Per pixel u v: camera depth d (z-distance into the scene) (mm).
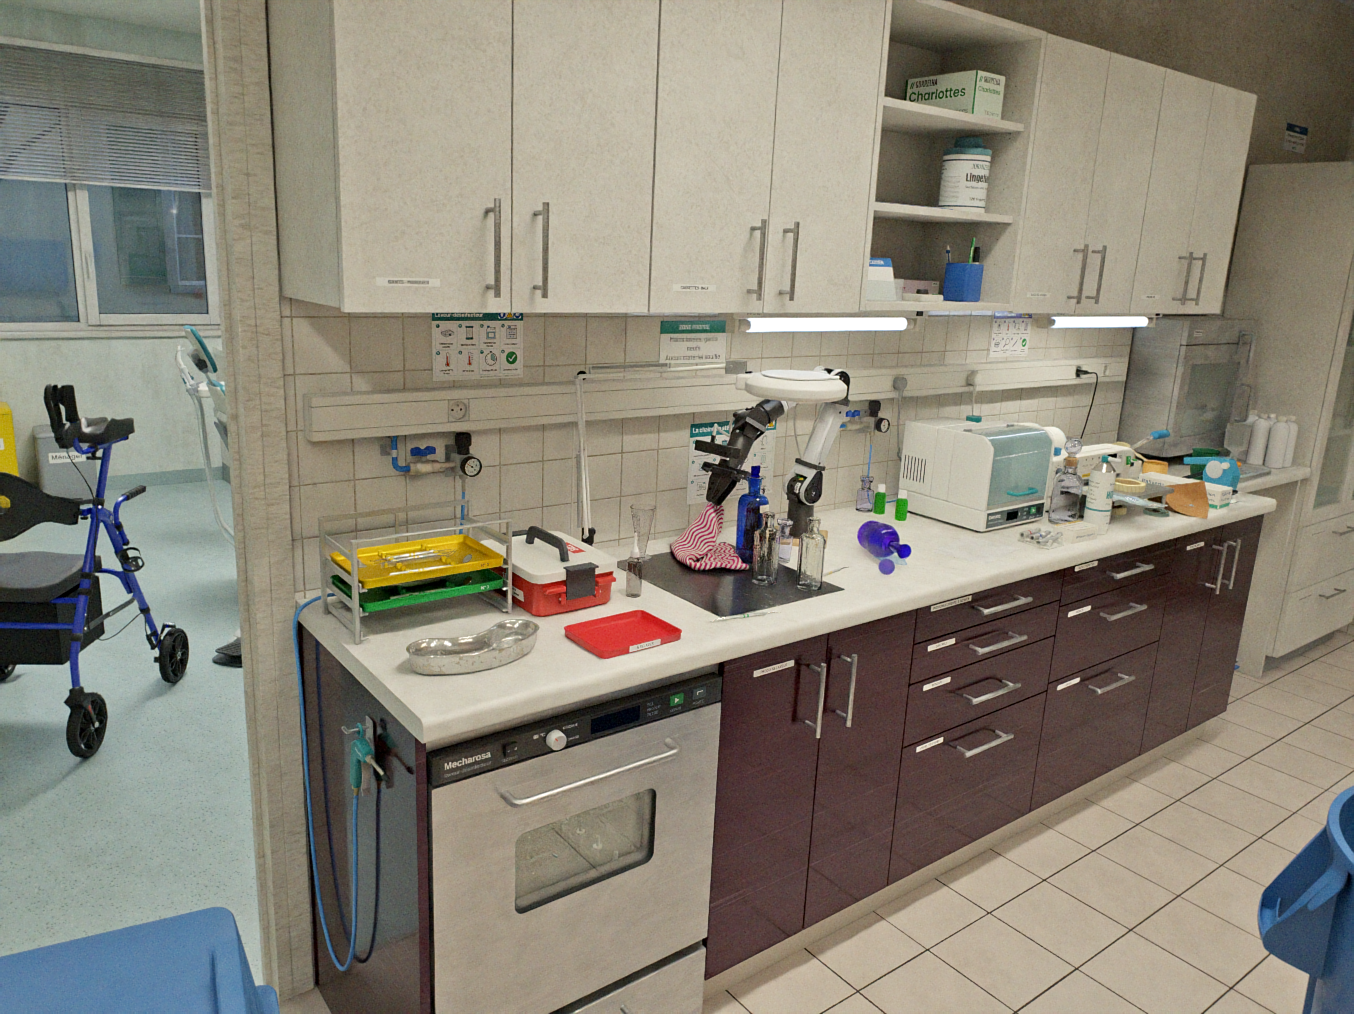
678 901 1976
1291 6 3906
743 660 1947
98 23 5664
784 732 2069
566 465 2299
